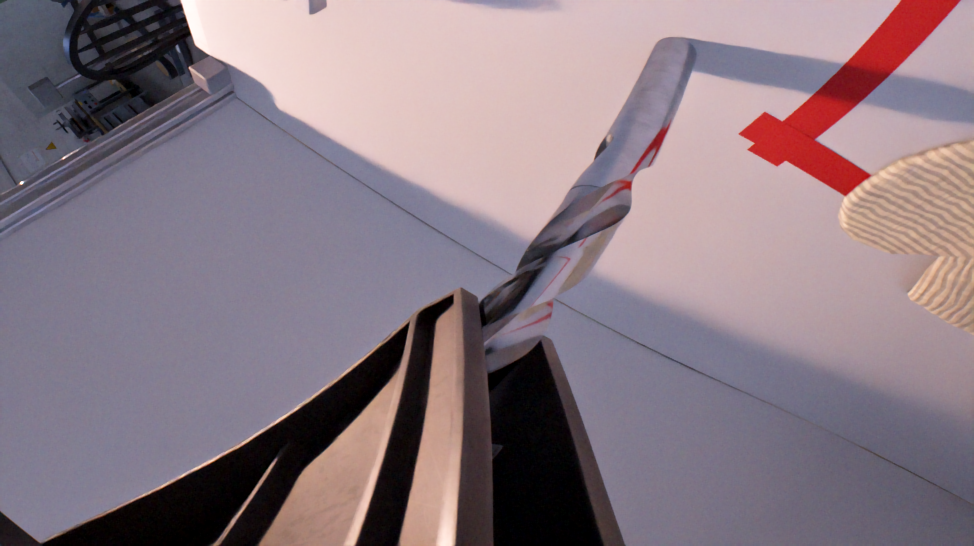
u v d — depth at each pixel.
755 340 0.151
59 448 0.180
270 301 0.305
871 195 0.082
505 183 0.247
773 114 0.112
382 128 0.305
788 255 0.122
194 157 0.416
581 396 0.216
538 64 0.180
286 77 0.358
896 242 0.073
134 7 1.031
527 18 0.171
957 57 0.051
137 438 0.200
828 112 0.094
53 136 6.026
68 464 0.169
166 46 1.252
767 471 0.103
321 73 0.315
